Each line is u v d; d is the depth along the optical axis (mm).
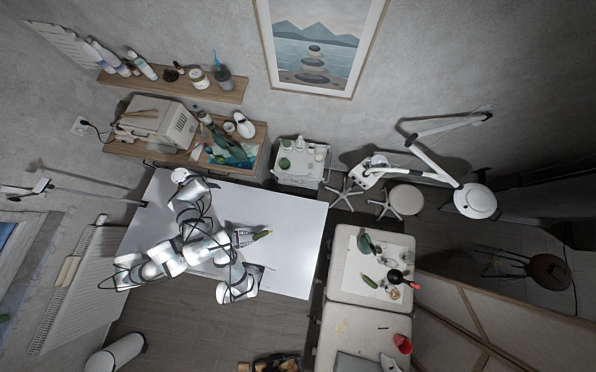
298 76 1074
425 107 1157
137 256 1075
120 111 1673
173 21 893
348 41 841
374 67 953
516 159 1540
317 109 1341
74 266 1451
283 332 2027
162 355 1964
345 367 1304
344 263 1548
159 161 1646
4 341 1220
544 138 1249
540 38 723
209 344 1993
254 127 1541
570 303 2125
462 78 933
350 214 2349
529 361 979
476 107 1093
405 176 2275
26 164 1186
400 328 1437
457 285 1290
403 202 1852
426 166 1927
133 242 1479
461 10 680
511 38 738
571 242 2292
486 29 723
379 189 2433
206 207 1553
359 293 1493
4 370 1264
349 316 1453
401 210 1840
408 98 1110
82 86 1383
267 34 870
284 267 1445
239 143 1605
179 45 1015
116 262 1024
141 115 1354
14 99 1093
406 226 2319
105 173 1649
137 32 981
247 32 886
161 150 1581
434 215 2357
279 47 922
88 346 1791
